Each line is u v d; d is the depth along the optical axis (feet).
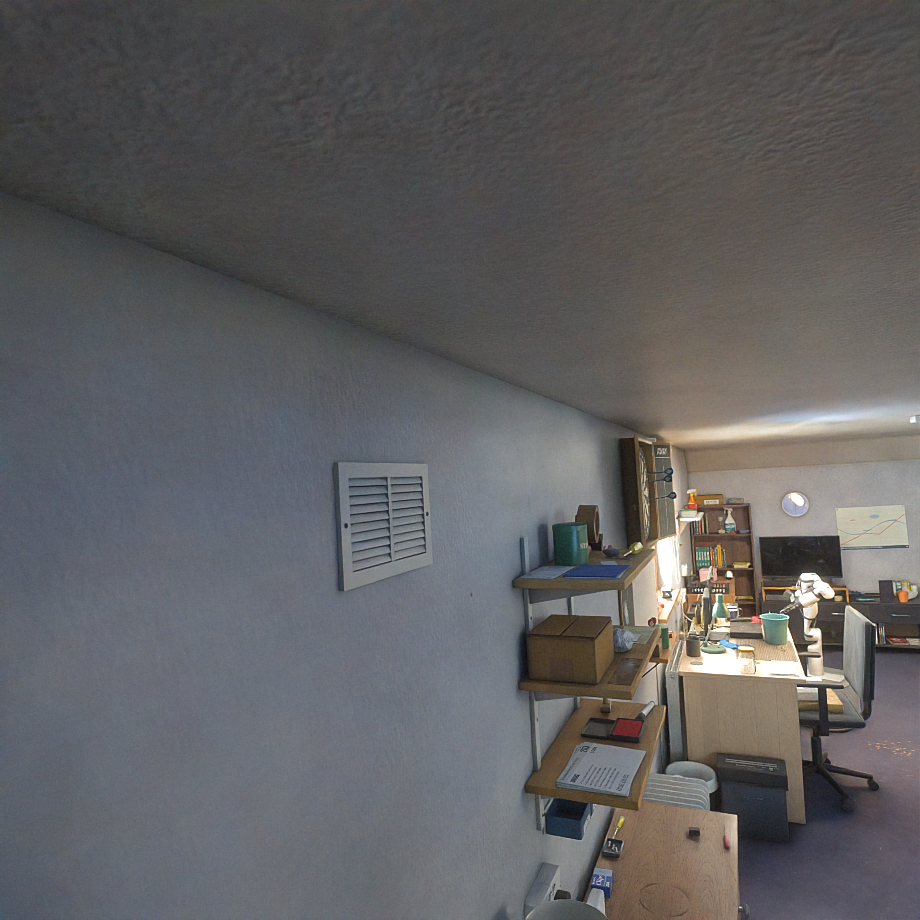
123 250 1.646
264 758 1.984
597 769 4.294
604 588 3.986
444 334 2.946
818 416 9.301
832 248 2.040
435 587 3.192
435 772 3.040
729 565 20.677
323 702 2.284
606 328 3.004
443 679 3.197
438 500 3.300
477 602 3.680
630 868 5.500
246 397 2.037
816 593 12.773
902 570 18.741
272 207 1.534
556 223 1.732
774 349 3.768
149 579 1.647
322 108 1.145
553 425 5.564
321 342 2.442
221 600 1.873
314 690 2.242
